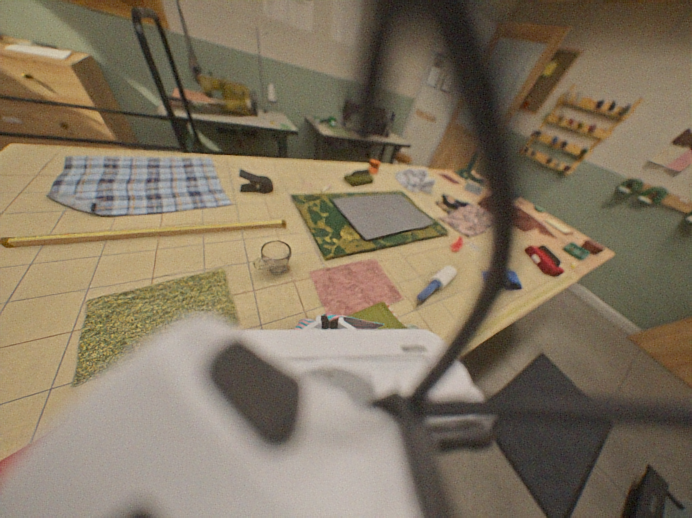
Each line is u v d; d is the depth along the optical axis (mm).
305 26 1763
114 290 418
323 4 1717
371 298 554
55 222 493
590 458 1198
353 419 62
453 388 115
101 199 576
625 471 1202
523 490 1030
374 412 72
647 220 1882
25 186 546
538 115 2383
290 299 498
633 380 1695
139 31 751
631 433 1372
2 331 334
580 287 2360
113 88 1564
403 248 753
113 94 1585
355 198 871
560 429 1273
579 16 1983
